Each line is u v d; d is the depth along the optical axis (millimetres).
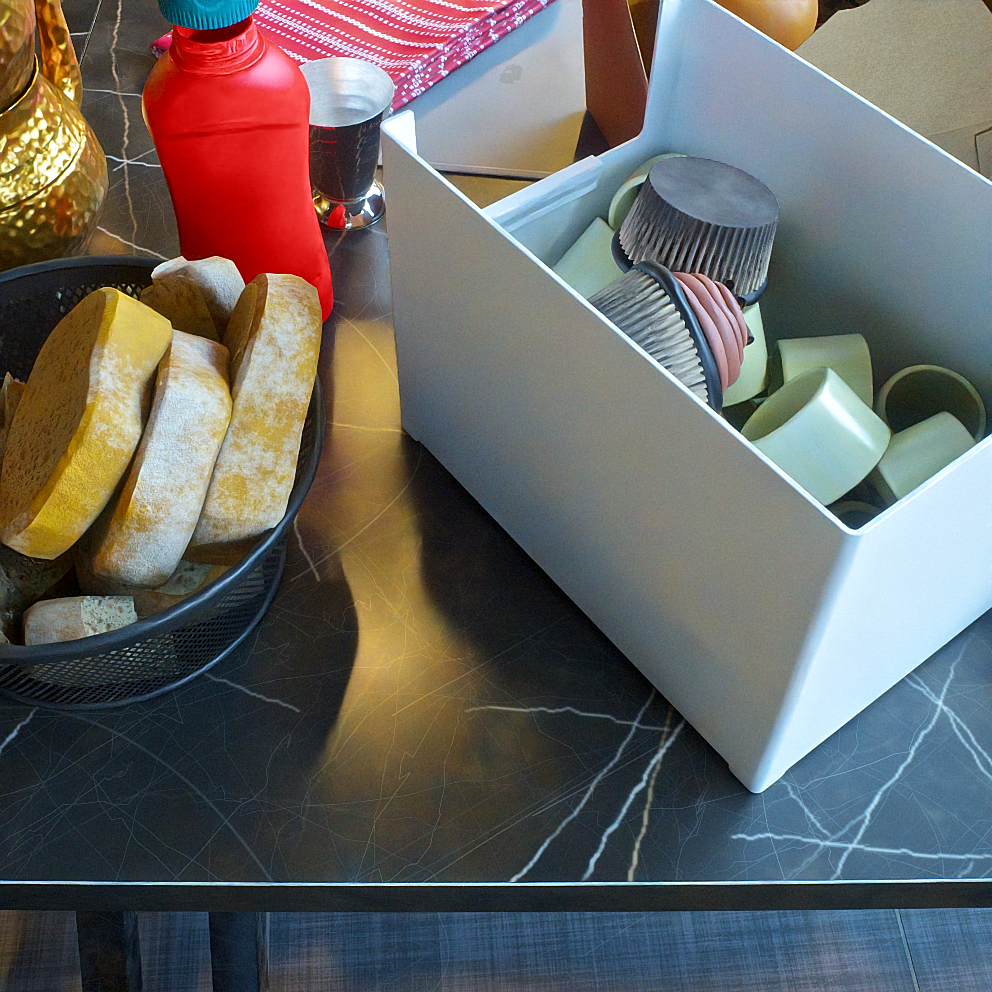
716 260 509
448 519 626
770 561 441
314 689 569
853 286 590
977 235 517
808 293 617
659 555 503
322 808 535
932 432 500
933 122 697
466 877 518
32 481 499
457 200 495
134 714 561
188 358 519
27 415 538
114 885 516
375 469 645
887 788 542
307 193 637
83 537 564
